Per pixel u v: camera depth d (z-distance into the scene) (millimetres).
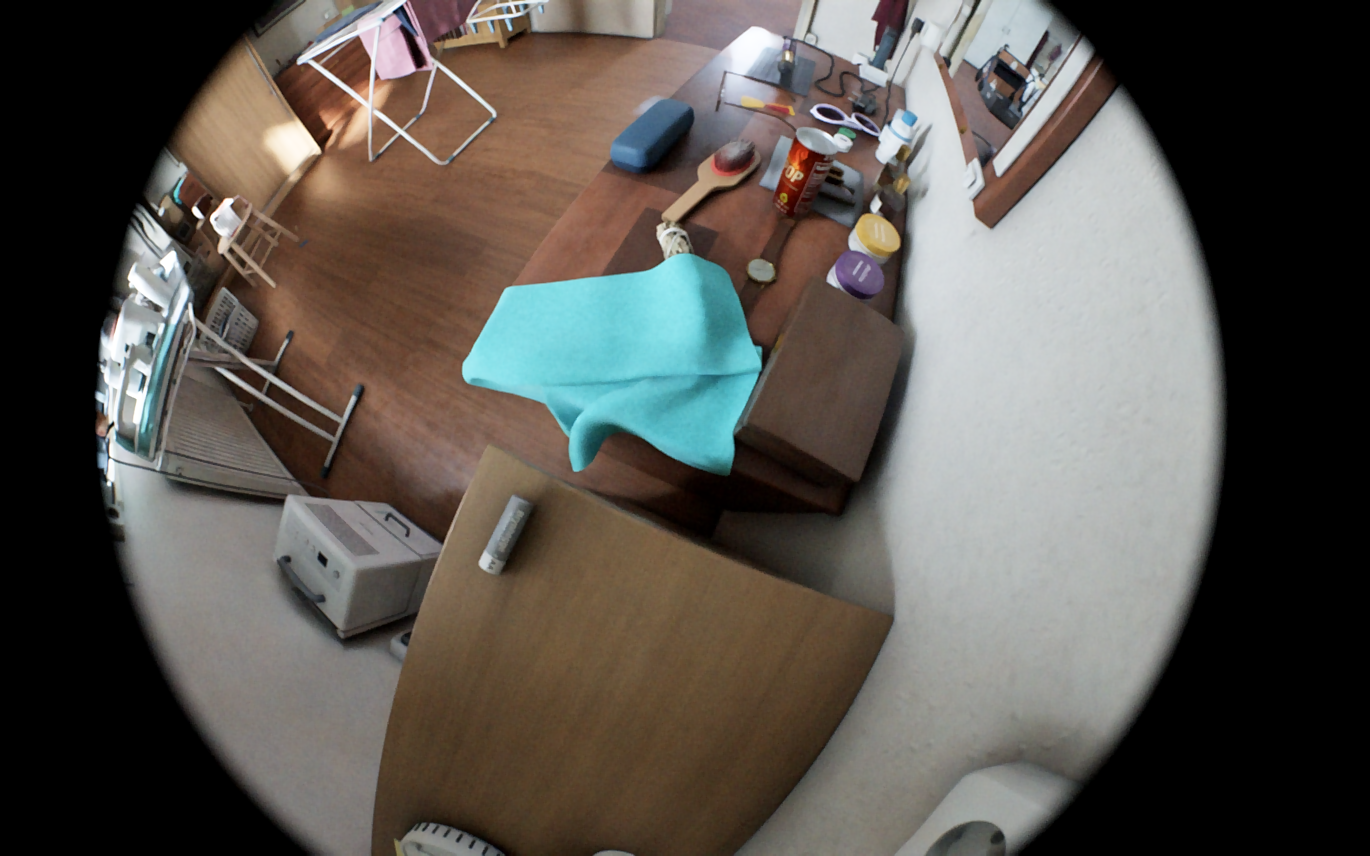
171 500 319
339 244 1326
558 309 416
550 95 1565
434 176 1411
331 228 1356
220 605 296
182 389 571
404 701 184
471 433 1135
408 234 1324
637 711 195
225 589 343
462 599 208
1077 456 110
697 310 392
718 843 160
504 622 206
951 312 293
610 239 443
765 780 179
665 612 212
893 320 437
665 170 475
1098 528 81
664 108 454
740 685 200
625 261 436
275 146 1124
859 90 582
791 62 512
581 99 1548
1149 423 61
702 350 393
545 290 423
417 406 1150
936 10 369
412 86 1707
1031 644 92
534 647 203
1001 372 198
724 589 216
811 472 354
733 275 435
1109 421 90
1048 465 131
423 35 651
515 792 170
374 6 596
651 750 187
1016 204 195
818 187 398
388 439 1120
